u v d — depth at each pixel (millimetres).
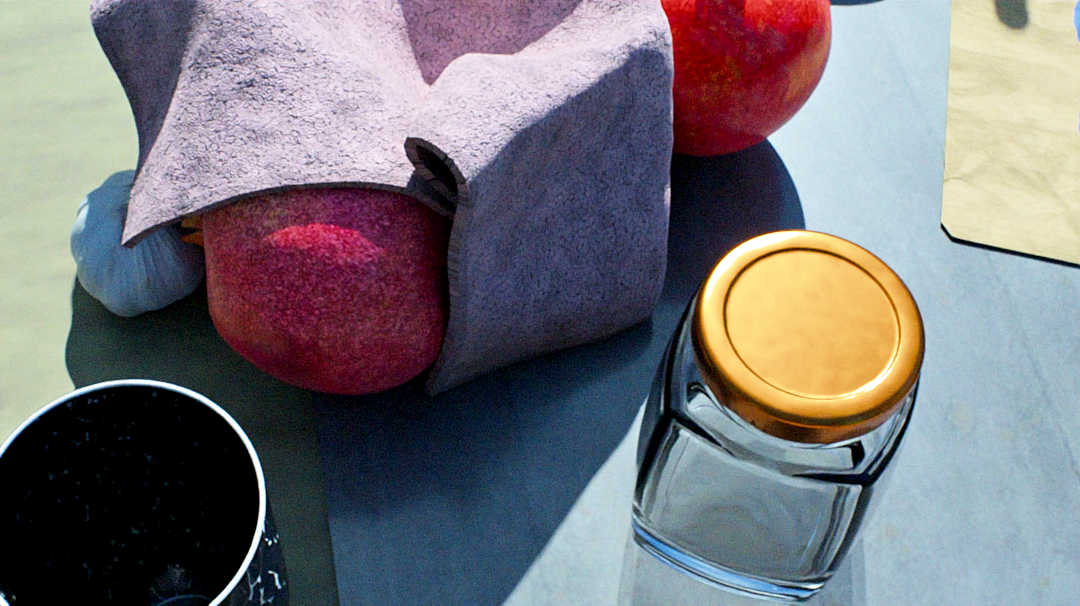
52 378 464
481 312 421
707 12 449
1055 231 508
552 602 424
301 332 399
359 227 392
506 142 387
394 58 449
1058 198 517
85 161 517
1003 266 500
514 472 448
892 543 438
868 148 529
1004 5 575
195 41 411
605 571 430
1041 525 442
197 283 466
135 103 437
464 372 451
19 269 488
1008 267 500
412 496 442
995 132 534
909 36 564
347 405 459
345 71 404
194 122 407
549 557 432
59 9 561
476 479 446
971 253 503
